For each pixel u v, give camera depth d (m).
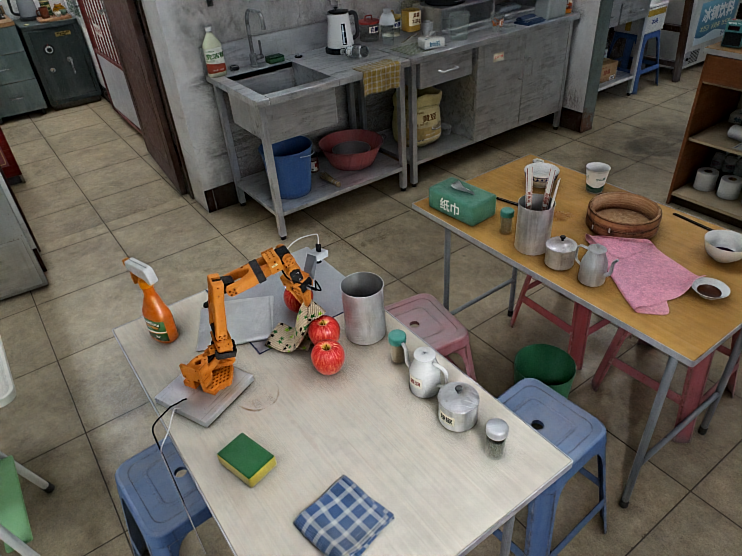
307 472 1.106
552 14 3.657
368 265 2.935
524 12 3.849
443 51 3.219
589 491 1.825
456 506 1.029
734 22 2.671
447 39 3.412
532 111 3.953
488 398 1.230
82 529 1.824
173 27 2.904
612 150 3.879
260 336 1.422
